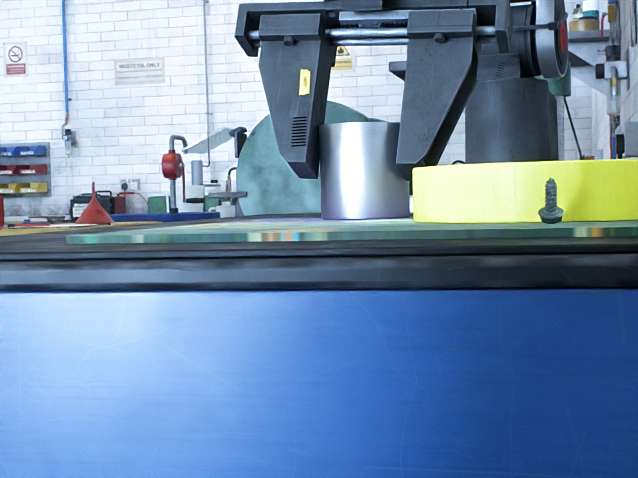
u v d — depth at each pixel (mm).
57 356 341
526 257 308
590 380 305
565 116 7607
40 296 342
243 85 8120
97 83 8381
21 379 345
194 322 331
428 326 315
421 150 543
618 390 304
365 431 320
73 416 341
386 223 470
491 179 426
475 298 311
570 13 7566
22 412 345
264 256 337
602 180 416
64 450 342
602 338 304
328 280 319
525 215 421
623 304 302
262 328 326
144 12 8267
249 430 328
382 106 7893
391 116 7882
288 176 1220
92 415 340
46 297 341
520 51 839
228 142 8167
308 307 322
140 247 368
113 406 338
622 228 355
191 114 8222
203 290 330
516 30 832
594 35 3543
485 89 846
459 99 570
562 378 307
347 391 321
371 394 319
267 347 326
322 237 383
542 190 418
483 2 559
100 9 8346
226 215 5727
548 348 307
